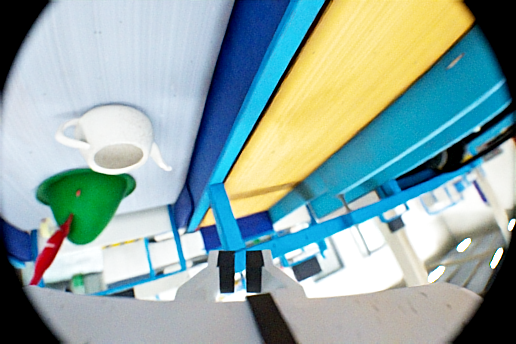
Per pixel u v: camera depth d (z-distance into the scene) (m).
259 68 0.267
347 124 0.472
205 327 0.071
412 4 0.231
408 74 0.372
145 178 0.621
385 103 0.445
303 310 0.079
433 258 12.323
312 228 0.549
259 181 0.601
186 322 0.073
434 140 0.613
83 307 0.073
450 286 0.086
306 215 1.116
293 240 0.515
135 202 0.735
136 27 0.271
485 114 0.488
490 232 11.835
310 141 0.483
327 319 0.075
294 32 0.226
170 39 0.304
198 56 0.346
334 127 0.462
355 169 0.543
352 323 0.073
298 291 0.099
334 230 0.570
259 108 0.322
